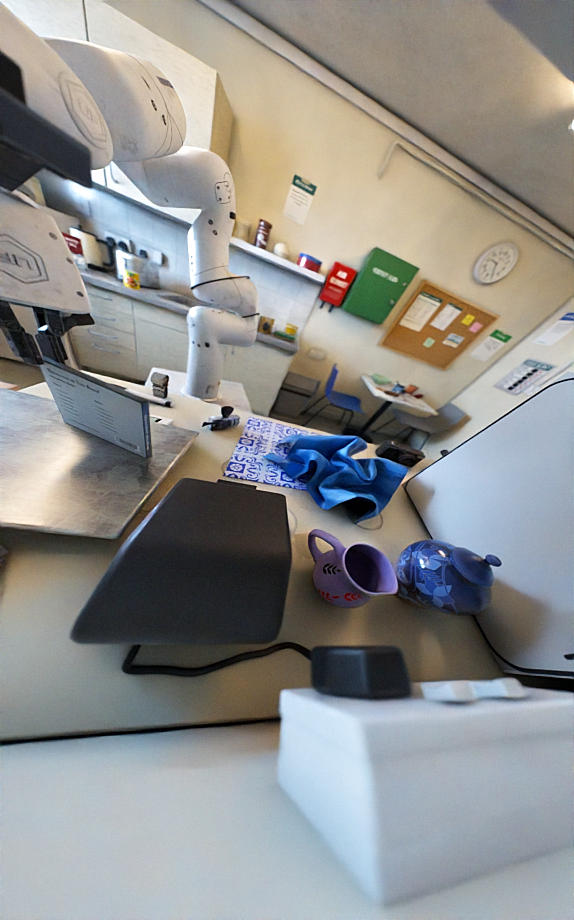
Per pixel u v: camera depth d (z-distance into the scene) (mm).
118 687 177
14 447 273
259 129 1229
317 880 63
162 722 171
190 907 56
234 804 92
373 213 1468
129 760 127
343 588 240
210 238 480
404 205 1441
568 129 900
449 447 2378
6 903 57
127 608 141
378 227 1517
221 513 217
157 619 142
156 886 61
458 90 974
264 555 186
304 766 95
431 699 105
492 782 79
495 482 365
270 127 1224
